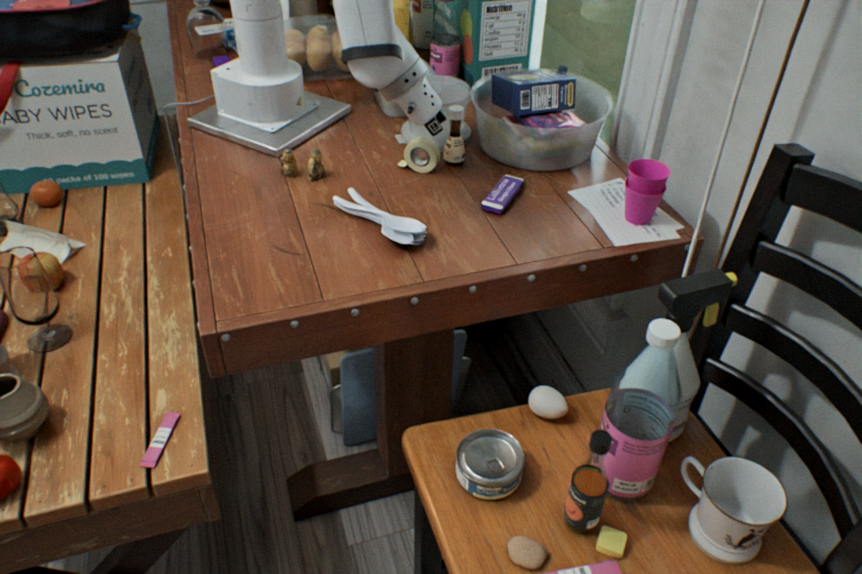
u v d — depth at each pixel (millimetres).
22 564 1069
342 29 940
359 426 1649
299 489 1548
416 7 1505
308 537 1519
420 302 923
